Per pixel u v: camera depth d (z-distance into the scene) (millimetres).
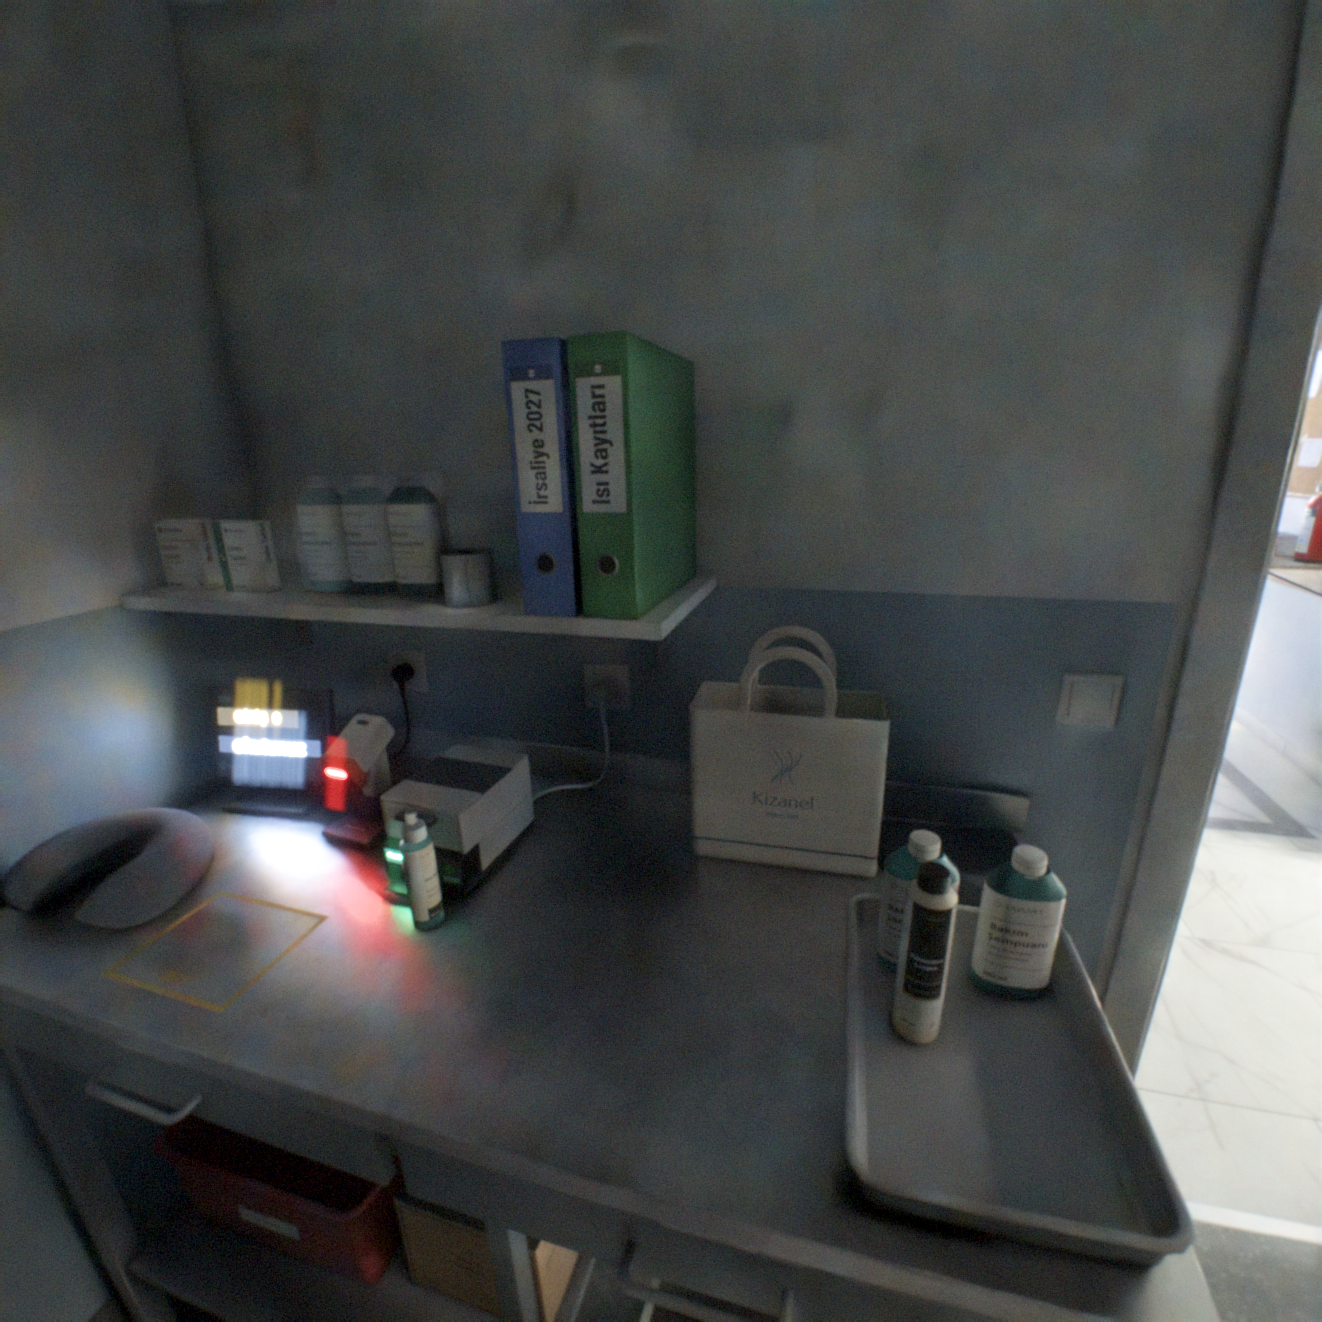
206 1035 672
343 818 1057
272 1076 627
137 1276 999
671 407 847
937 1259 469
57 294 917
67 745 970
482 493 1122
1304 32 670
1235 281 761
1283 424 777
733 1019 685
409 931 823
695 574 1023
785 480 976
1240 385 781
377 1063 640
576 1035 670
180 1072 703
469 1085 617
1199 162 738
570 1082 618
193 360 1125
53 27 877
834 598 1006
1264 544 818
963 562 940
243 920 846
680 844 997
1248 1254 1150
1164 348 800
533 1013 698
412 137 980
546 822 1064
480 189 975
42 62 870
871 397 911
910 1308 496
